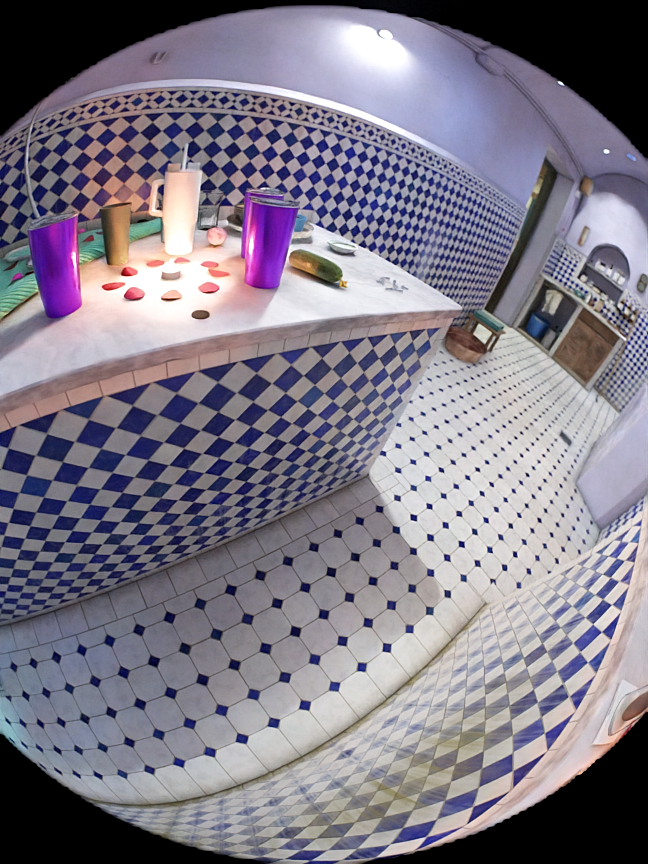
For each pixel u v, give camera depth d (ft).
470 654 2.231
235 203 3.029
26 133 0.819
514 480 4.951
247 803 1.151
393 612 3.134
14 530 1.370
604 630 0.986
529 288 9.505
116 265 1.837
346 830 0.571
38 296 1.430
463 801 0.495
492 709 1.180
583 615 1.327
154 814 0.788
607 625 0.997
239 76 1.774
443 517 4.143
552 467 5.466
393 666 2.708
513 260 9.476
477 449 5.278
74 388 1.132
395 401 3.115
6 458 1.088
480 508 4.377
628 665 0.583
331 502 3.972
